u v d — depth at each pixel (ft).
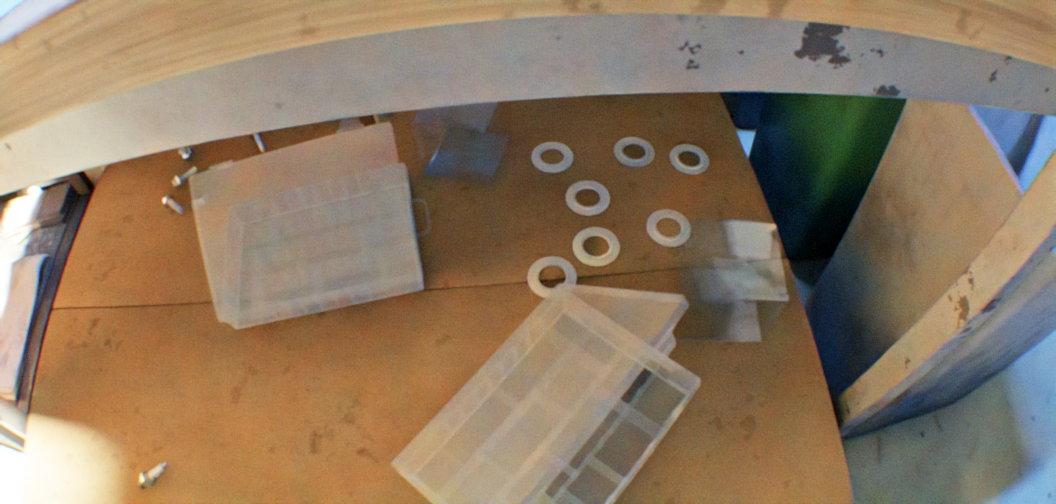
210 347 2.104
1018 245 0.983
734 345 2.106
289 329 2.164
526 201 2.529
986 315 1.203
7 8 0.293
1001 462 2.311
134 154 0.518
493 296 2.254
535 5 0.334
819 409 1.927
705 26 0.480
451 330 2.168
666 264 2.328
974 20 0.332
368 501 1.770
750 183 2.582
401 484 1.813
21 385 2.188
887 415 2.216
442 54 0.486
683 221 2.448
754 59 0.513
